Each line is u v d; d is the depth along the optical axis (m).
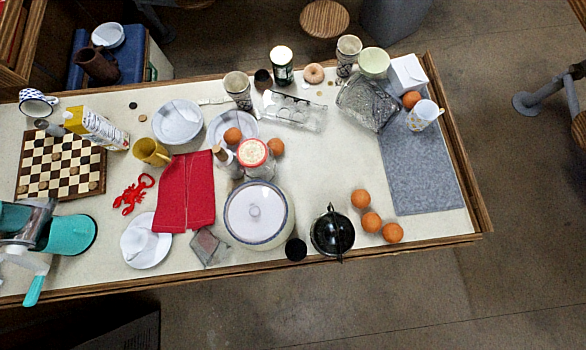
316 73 0.917
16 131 0.882
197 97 0.916
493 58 1.865
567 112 1.725
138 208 0.796
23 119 0.896
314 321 1.359
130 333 1.097
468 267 1.434
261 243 0.604
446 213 0.782
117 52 1.354
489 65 1.847
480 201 0.758
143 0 1.603
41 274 0.663
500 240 1.476
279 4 2.045
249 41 1.934
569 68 1.386
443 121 0.878
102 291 0.732
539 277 1.414
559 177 1.587
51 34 1.275
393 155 0.837
